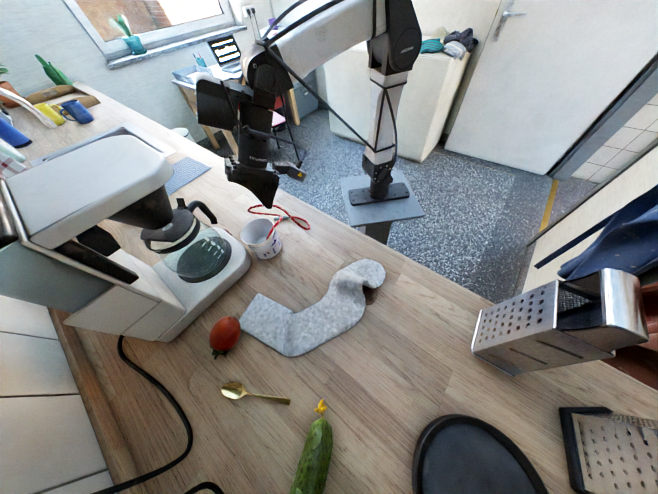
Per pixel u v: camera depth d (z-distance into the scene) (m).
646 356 0.433
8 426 0.272
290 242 0.582
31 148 1.043
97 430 0.345
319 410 0.349
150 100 2.115
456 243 1.596
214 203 0.701
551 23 1.365
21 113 1.353
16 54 1.473
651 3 1.139
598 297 0.263
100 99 1.403
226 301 0.493
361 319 0.447
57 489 0.259
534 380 0.366
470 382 0.370
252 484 0.317
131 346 0.448
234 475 0.324
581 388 0.355
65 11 1.541
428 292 0.471
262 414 0.365
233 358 0.420
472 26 1.674
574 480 0.290
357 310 0.450
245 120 0.359
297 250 0.564
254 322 0.451
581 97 1.504
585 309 0.287
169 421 0.368
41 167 0.307
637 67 1.295
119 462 0.324
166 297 0.405
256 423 0.358
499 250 1.534
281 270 0.531
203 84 0.304
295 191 2.086
